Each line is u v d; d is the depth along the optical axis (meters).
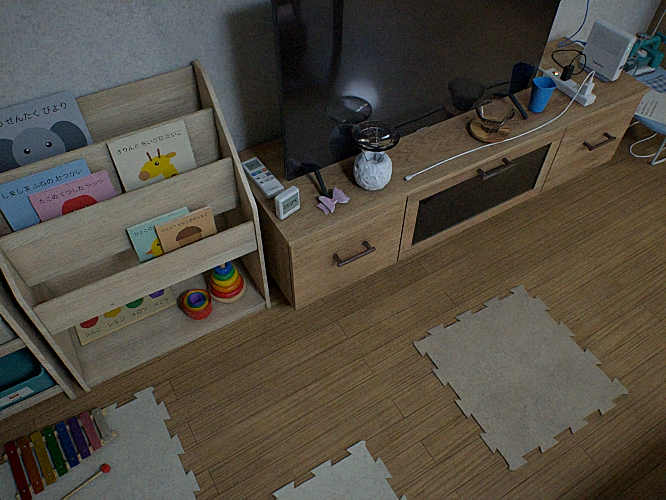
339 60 1.306
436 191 1.636
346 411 1.571
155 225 1.409
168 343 1.659
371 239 1.629
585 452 1.500
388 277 1.882
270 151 1.660
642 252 1.963
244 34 1.439
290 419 1.554
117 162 1.335
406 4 1.297
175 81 1.399
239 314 1.737
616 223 2.053
